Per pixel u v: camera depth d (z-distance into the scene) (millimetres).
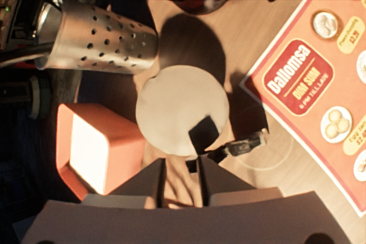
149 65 235
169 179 250
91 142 245
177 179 243
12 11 779
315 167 157
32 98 1734
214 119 162
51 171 2257
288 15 150
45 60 157
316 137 154
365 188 125
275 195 51
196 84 153
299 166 166
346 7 113
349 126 134
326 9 126
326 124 147
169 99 159
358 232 127
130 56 199
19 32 1583
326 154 150
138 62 216
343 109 136
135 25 195
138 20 244
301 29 146
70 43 133
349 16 114
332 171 147
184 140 169
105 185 211
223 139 206
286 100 166
